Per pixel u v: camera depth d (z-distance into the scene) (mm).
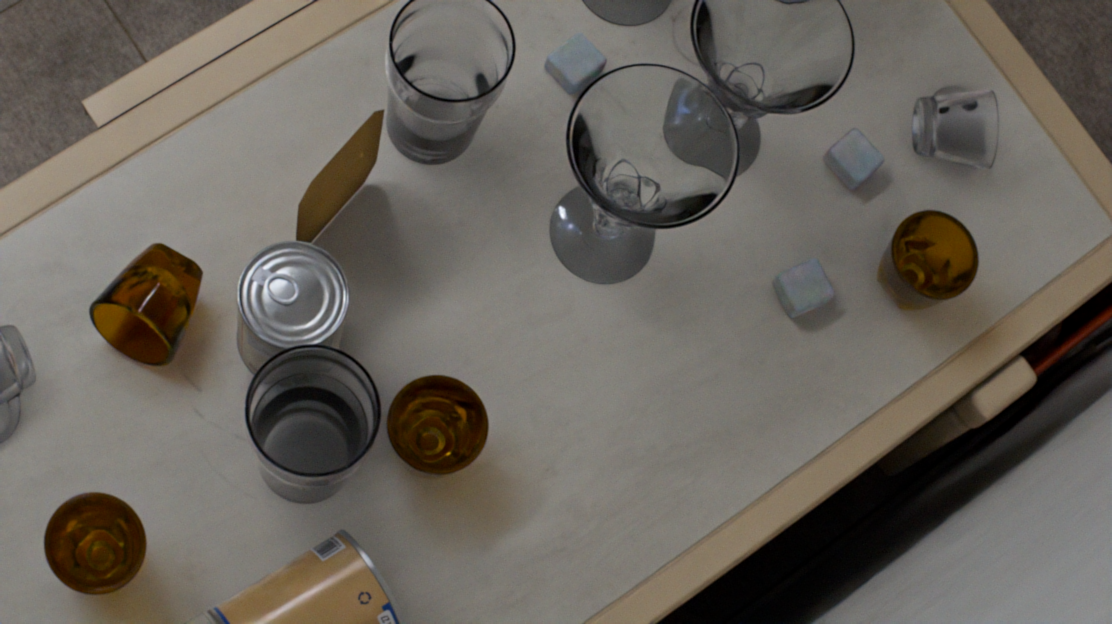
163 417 1338
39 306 1347
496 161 1434
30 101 2277
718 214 1450
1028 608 781
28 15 2308
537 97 1454
